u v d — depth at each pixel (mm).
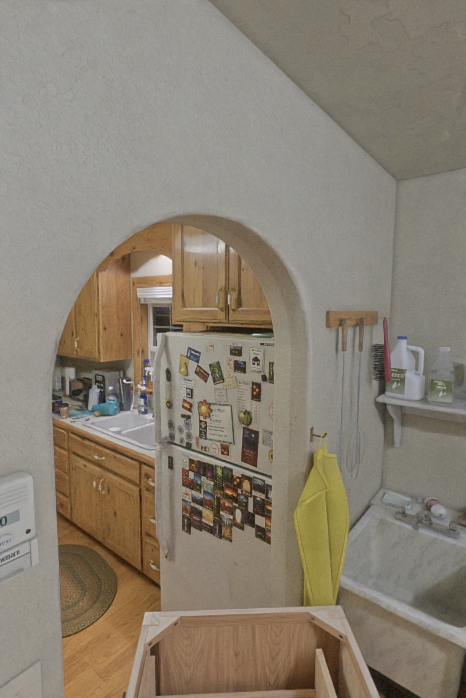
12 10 493
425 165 1622
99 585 2411
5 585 537
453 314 1717
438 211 1724
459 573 1512
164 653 1147
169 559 1982
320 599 1268
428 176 1739
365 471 1764
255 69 902
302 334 1238
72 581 2445
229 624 1145
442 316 1746
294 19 814
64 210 565
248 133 898
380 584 1700
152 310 3213
